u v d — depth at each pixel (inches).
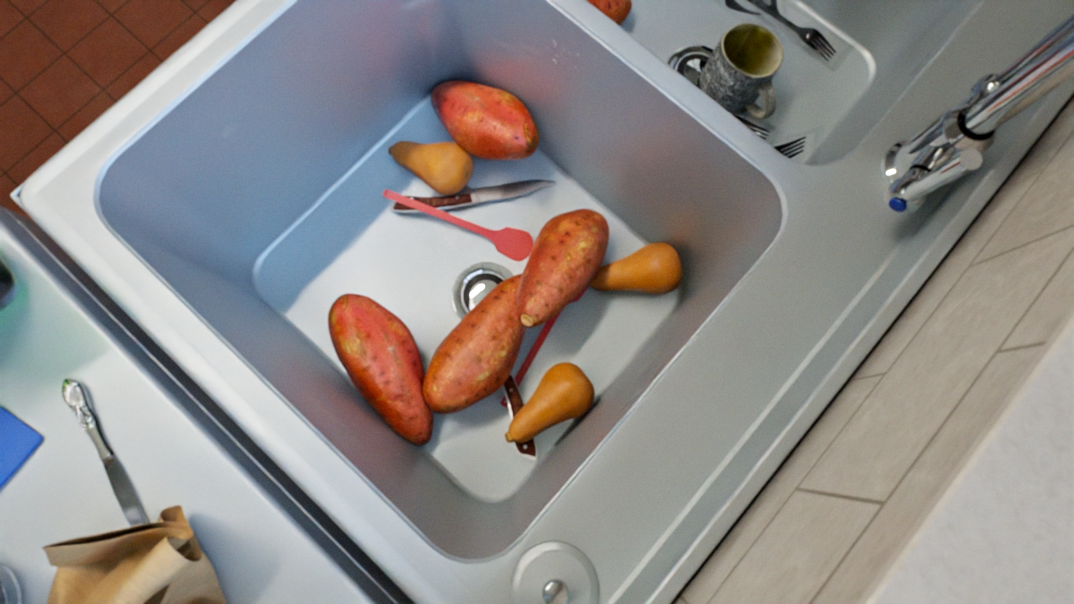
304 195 31.92
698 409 20.07
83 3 62.90
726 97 33.06
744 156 22.10
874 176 21.90
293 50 24.71
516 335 29.14
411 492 22.38
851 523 12.35
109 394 19.84
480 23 28.10
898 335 17.64
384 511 19.25
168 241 25.08
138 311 20.39
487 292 32.07
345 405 26.05
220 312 22.95
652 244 30.77
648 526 19.28
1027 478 9.81
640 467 19.65
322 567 18.85
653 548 19.13
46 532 18.93
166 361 22.33
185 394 21.03
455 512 25.07
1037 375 10.18
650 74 22.62
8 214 22.35
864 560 11.08
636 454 19.74
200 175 25.38
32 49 61.71
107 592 16.17
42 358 20.05
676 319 28.87
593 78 25.04
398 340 28.68
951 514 9.68
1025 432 9.97
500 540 21.05
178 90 22.17
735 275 23.13
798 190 21.74
